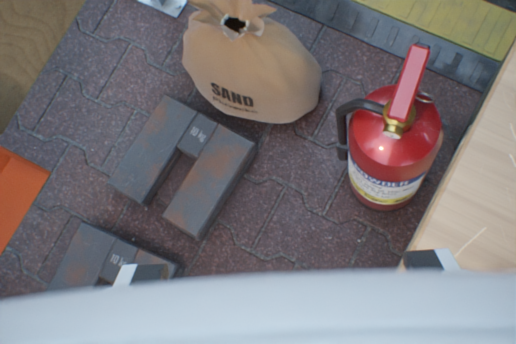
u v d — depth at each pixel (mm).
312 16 1458
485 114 464
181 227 1325
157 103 1467
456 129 1356
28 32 1103
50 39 1166
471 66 1359
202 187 1339
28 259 1418
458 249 444
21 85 1152
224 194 1339
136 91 1482
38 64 1168
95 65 1513
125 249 1329
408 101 900
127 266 209
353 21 1423
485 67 1349
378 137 967
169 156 1369
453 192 454
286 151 1396
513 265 436
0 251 1175
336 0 1430
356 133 990
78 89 1504
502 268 437
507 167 453
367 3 1405
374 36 1418
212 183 1338
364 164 1011
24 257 1421
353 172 1152
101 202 1426
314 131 1400
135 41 1514
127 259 1324
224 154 1350
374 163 986
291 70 1209
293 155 1392
